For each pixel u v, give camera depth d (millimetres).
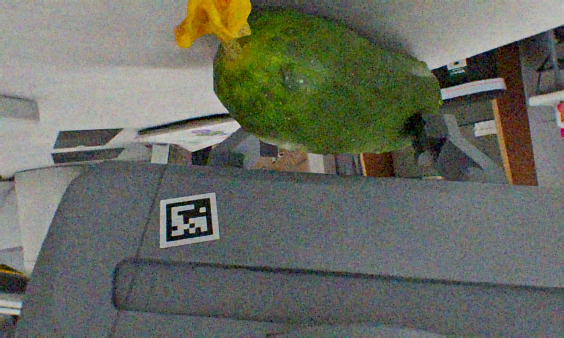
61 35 126
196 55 163
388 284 114
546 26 192
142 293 111
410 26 164
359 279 114
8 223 565
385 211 127
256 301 110
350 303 110
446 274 113
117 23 123
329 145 140
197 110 274
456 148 159
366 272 113
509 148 2744
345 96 125
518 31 194
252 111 115
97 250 117
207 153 4055
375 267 114
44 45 132
